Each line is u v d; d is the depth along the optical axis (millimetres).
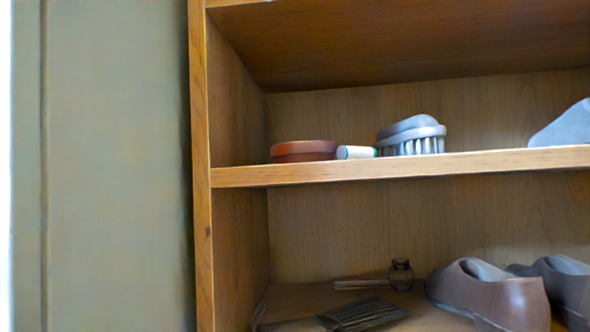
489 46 477
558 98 600
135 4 275
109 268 226
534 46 486
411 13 372
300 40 424
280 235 636
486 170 303
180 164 346
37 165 175
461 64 544
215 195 340
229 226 383
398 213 617
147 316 269
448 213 608
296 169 320
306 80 581
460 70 574
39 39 181
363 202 624
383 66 533
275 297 548
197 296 321
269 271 626
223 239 359
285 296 550
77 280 196
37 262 172
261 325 426
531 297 321
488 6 366
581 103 435
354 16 371
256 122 574
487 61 537
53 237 181
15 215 161
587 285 348
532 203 595
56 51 190
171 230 318
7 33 164
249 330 423
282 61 489
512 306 327
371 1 343
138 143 269
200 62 333
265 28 387
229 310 367
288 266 631
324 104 641
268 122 650
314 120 641
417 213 613
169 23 337
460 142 613
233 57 441
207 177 326
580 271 427
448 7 363
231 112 417
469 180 608
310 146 357
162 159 308
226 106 396
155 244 288
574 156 296
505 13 384
